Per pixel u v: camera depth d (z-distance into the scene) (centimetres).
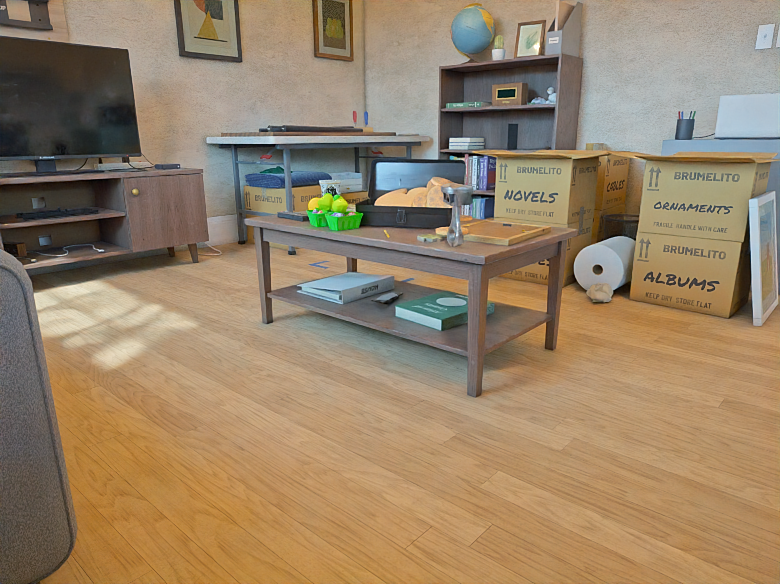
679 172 230.9
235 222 401.1
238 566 98.6
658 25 318.0
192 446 137.1
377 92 466.6
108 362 188.8
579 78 348.3
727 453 132.6
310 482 122.5
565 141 349.1
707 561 99.1
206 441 139.3
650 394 163.0
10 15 281.6
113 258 341.3
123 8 322.0
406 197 195.0
